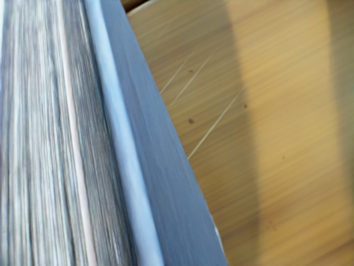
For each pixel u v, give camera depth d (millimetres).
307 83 283
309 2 288
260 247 274
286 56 286
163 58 292
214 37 291
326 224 272
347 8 286
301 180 276
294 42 286
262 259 273
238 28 290
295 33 287
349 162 275
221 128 284
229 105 285
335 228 272
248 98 285
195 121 286
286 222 274
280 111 282
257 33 289
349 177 274
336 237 271
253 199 277
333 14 286
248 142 281
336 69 282
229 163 281
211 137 284
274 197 277
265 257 273
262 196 277
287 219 274
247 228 276
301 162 278
